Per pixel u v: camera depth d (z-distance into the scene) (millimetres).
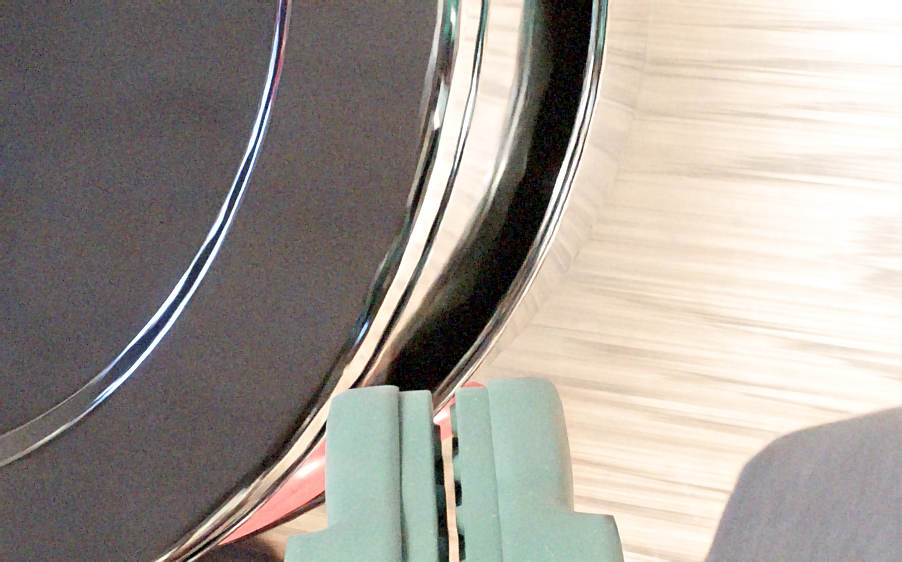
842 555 52
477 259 286
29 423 266
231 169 251
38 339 265
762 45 321
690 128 327
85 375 262
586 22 287
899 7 312
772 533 59
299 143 241
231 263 246
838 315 320
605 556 183
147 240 257
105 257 259
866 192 316
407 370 294
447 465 350
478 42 238
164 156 255
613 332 335
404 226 237
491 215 281
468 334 298
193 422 250
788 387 324
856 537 51
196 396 249
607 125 313
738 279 326
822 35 317
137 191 257
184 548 253
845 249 319
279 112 241
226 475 248
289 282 243
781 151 321
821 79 318
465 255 281
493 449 200
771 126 322
